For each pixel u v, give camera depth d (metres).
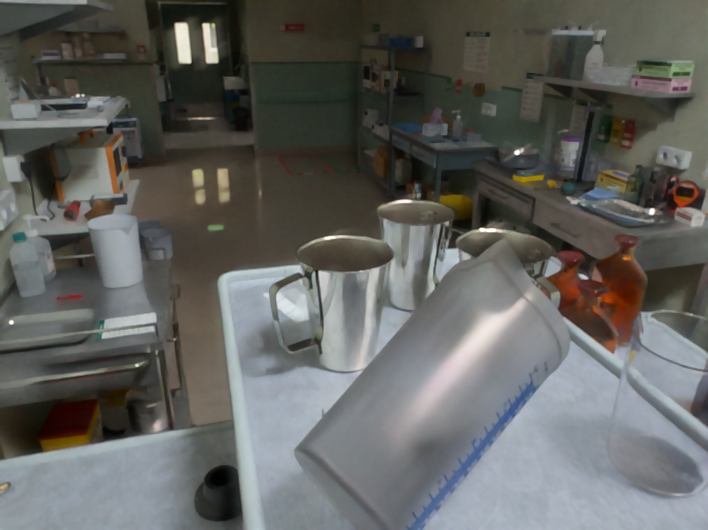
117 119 6.693
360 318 0.525
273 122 7.432
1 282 1.642
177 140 8.629
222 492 0.604
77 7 1.848
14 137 1.777
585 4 3.159
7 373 1.338
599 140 3.076
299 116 7.499
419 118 5.700
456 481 0.344
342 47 7.309
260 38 6.986
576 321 0.731
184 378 2.088
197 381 2.683
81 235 1.952
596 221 2.388
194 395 2.580
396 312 0.679
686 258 2.385
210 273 3.884
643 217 2.417
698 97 2.510
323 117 7.596
